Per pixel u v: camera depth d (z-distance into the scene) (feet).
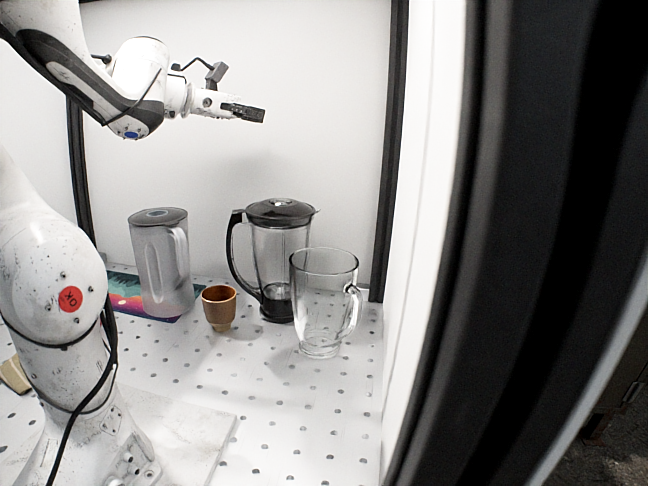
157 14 2.580
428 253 1.139
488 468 0.300
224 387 2.095
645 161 0.170
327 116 2.755
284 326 2.759
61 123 2.883
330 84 2.656
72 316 0.821
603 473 3.500
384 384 2.067
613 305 0.208
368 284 3.211
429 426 0.282
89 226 3.445
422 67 1.520
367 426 1.861
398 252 2.189
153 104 1.604
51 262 0.764
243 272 3.391
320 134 2.817
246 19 2.532
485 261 0.214
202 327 2.673
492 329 0.229
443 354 0.280
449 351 0.263
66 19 1.048
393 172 2.713
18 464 1.307
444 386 0.260
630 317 0.208
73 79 1.211
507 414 0.292
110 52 2.758
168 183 3.172
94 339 1.112
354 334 2.698
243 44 2.618
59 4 1.011
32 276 0.729
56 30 1.034
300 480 1.514
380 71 2.559
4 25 1.006
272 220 2.385
